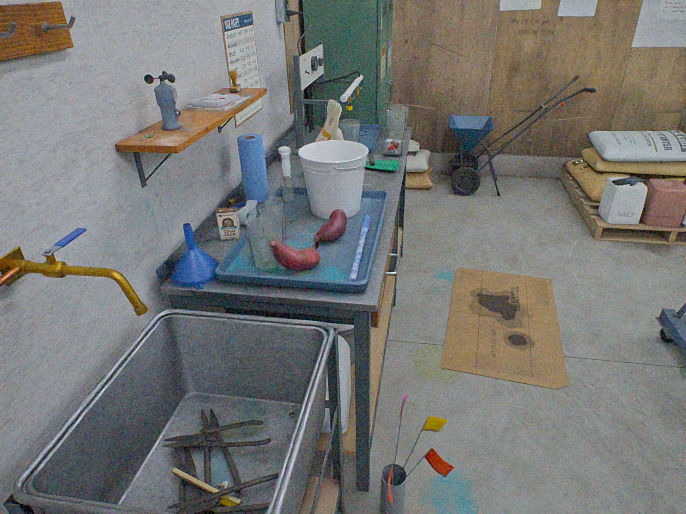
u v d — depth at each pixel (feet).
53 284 3.538
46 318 3.493
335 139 6.621
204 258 4.826
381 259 5.130
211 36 5.734
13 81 3.084
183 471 4.036
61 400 3.699
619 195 10.955
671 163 12.432
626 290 9.624
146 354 4.203
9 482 3.268
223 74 6.129
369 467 5.856
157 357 4.368
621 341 8.302
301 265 4.813
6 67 3.027
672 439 6.550
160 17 4.660
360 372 4.972
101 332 4.111
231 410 4.677
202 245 5.475
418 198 13.786
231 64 6.313
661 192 10.765
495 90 14.029
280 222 5.907
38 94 3.286
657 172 12.478
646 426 6.745
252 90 5.966
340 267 4.965
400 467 5.537
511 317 8.915
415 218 12.655
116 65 4.067
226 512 3.729
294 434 3.285
